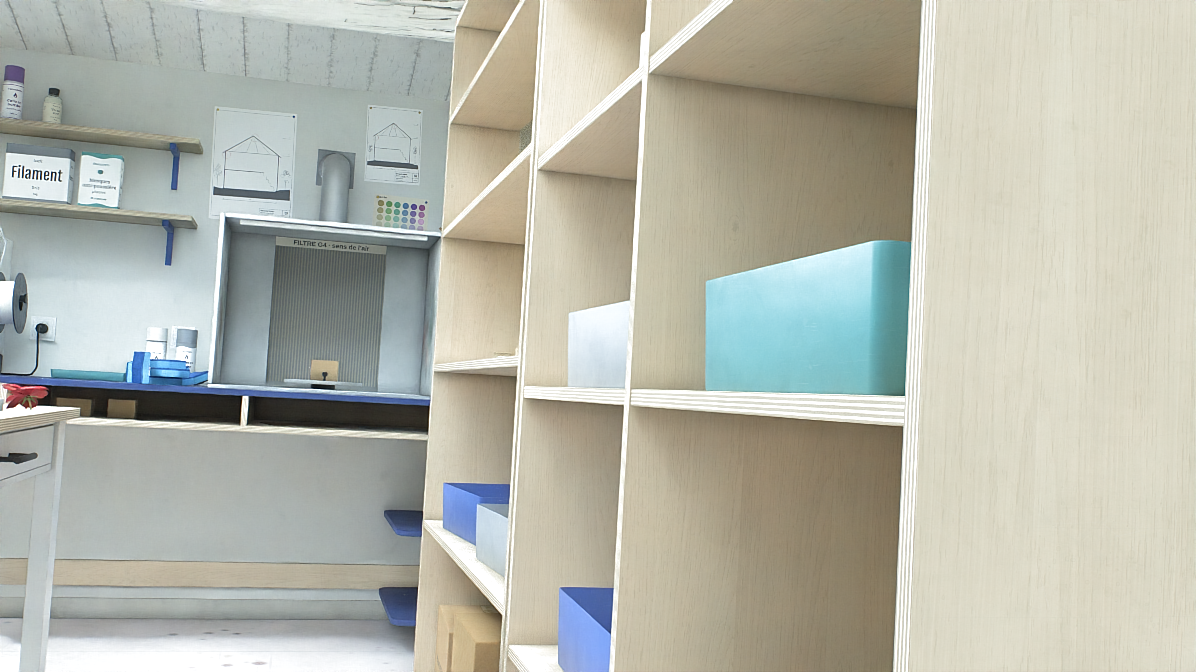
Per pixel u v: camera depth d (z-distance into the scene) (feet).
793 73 3.987
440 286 9.809
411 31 11.951
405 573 14.338
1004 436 2.201
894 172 4.331
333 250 13.597
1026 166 2.237
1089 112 2.279
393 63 13.862
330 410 14.179
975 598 2.172
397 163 14.566
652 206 4.076
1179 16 2.345
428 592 9.684
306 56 13.692
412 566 14.364
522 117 9.513
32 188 12.984
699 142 4.132
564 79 6.018
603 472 5.992
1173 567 2.290
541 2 6.147
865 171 4.300
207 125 13.992
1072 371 2.246
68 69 13.607
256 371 13.265
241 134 14.088
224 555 13.854
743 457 4.129
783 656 4.140
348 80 14.246
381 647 12.822
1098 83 2.287
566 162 5.730
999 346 2.206
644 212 4.067
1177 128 2.333
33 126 12.894
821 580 4.190
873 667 4.231
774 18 3.435
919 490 2.150
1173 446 2.301
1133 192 2.299
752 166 4.182
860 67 3.873
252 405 13.232
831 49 3.698
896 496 4.282
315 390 12.196
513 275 9.978
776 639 4.136
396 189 14.558
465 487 9.296
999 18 2.234
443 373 9.787
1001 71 2.230
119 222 13.669
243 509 13.931
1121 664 2.250
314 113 14.330
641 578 4.013
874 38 3.565
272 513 14.016
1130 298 2.288
